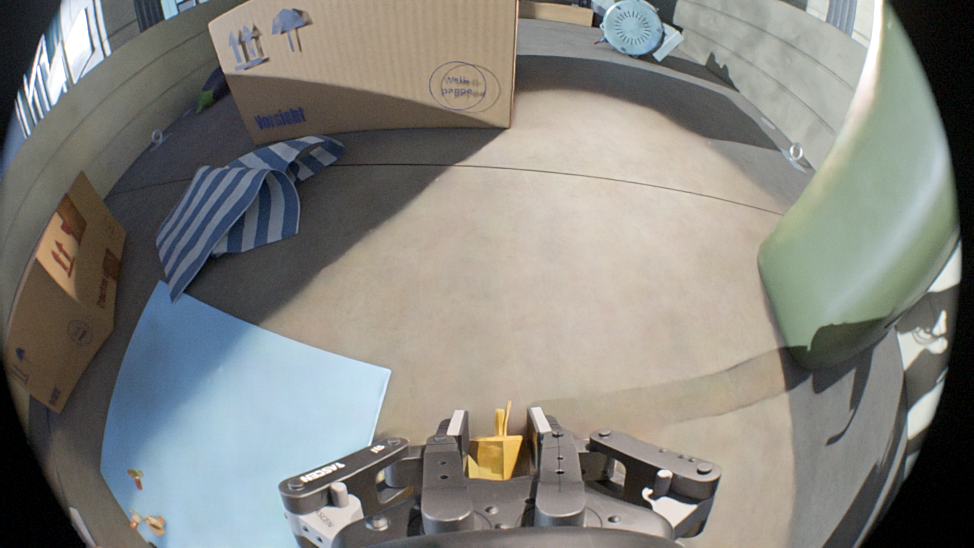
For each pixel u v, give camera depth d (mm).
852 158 81
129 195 350
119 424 102
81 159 252
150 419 120
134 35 491
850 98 199
